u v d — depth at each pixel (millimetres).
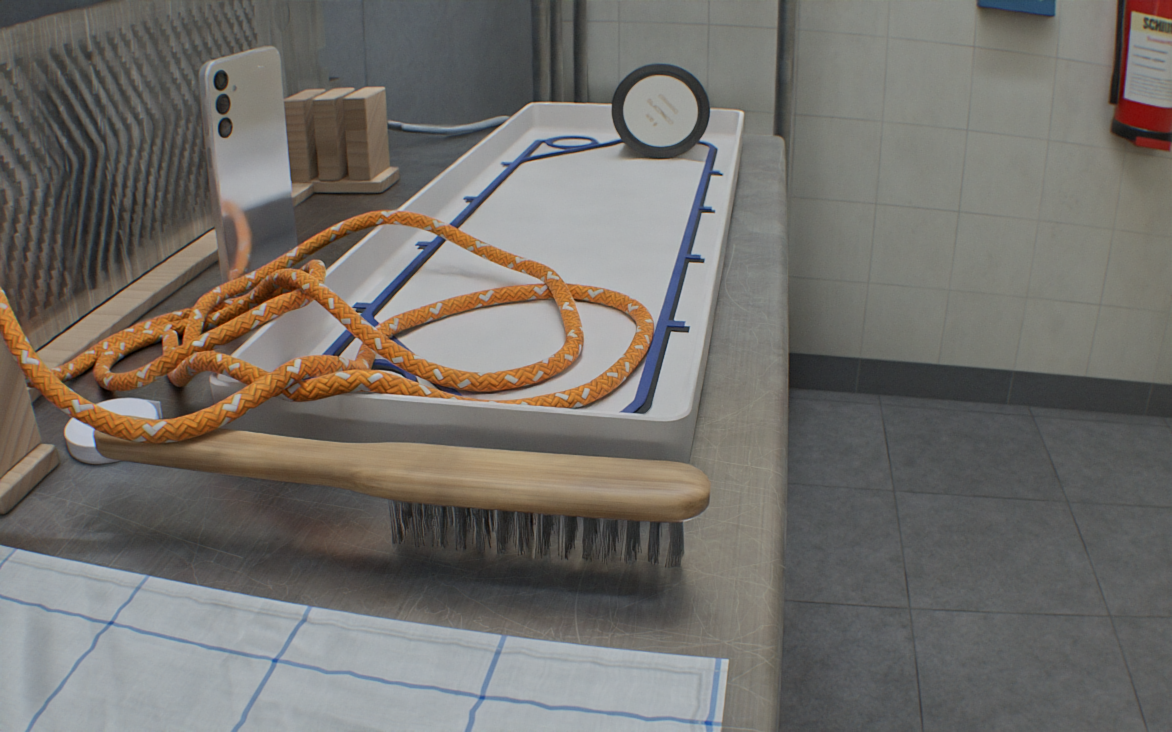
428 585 377
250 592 369
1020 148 2111
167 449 395
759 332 588
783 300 639
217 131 586
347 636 347
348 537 404
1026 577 1781
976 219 2210
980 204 2191
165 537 399
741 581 379
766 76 2148
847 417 2360
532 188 854
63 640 334
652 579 381
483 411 435
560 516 419
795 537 1926
